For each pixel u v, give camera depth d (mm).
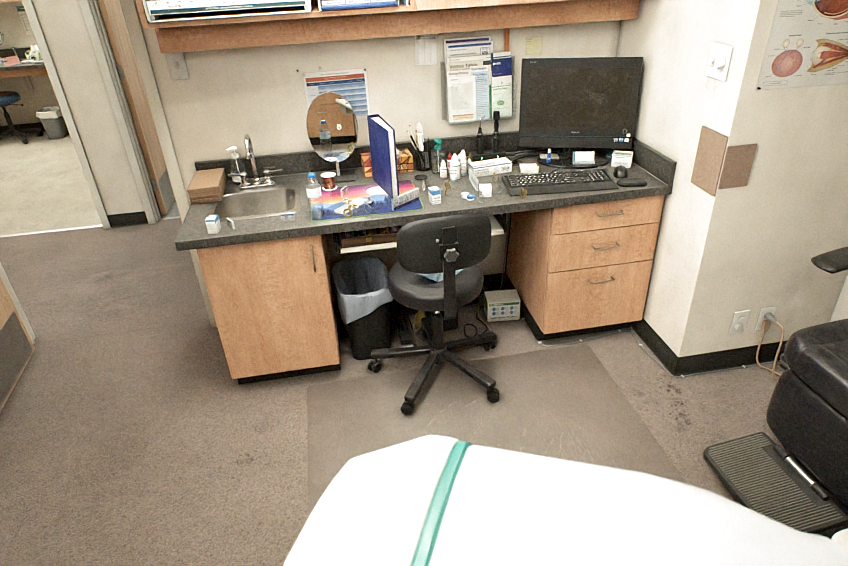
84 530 2038
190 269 3663
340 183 2620
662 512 586
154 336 3044
